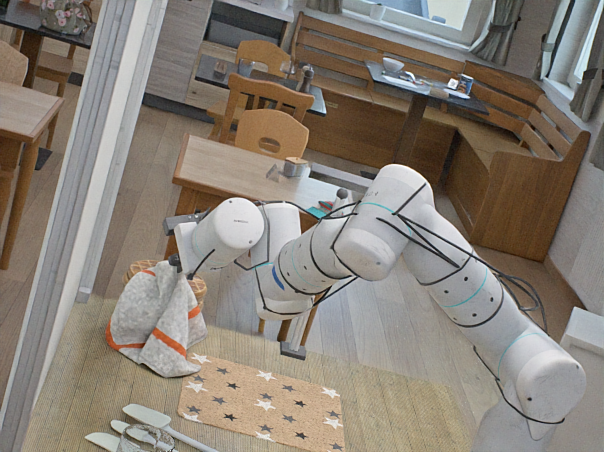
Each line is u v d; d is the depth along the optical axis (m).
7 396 1.525
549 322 6.608
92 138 1.434
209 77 6.274
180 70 8.511
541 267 7.649
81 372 2.442
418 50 9.117
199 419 2.393
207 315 5.245
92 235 2.760
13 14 6.304
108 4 1.390
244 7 8.387
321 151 8.857
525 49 9.190
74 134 1.432
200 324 2.630
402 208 1.952
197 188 4.359
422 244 1.958
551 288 7.259
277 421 2.487
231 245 2.235
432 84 8.333
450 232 2.013
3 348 4.377
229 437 2.365
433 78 9.158
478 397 5.278
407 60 9.179
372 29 9.101
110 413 2.315
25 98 4.759
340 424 2.562
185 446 2.280
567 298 7.126
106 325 2.695
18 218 4.995
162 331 2.539
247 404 2.521
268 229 2.276
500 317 2.078
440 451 2.590
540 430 2.089
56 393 2.327
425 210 1.992
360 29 9.097
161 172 7.133
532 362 2.064
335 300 5.915
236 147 5.025
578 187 7.508
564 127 7.946
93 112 1.432
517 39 9.166
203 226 2.293
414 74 8.620
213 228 2.242
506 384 2.109
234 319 5.293
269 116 5.389
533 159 7.539
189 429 2.348
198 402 2.462
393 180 1.980
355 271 1.978
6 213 5.706
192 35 8.444
